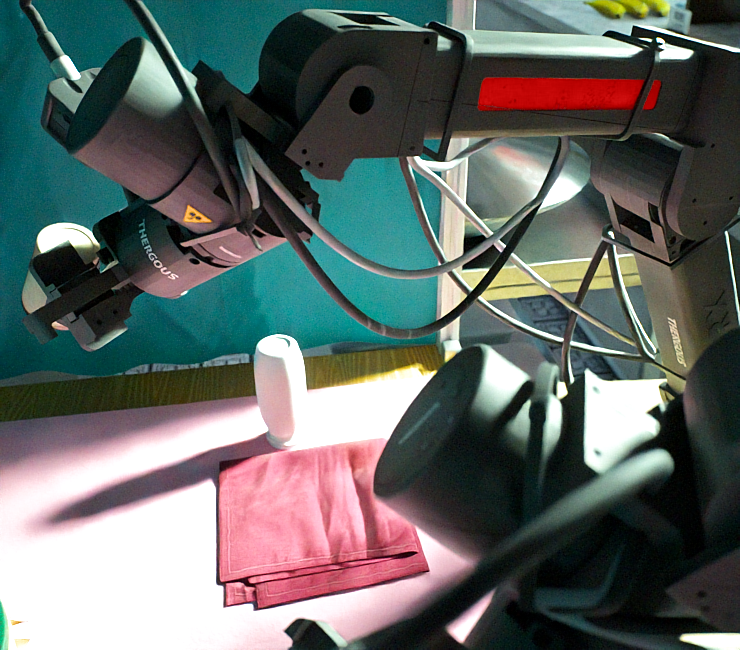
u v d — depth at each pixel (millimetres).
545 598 220
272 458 660
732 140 451
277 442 678
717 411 215
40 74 628
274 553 575
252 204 343
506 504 220
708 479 204
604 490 149
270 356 626
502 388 227
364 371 781
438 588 549
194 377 781
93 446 693
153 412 733
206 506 625
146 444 693
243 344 810
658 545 220
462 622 524
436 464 218
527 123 405
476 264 914
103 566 575
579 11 2171
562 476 221
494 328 1207
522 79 392
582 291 573
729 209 480
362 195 733
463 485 219
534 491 214
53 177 673
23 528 610
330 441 688
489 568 139
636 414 247
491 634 247
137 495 638
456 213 720
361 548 576
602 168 513
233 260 394
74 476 660
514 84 391
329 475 644
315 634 297
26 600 549
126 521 613
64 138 406
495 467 219
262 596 545
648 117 437
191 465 667
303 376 651
